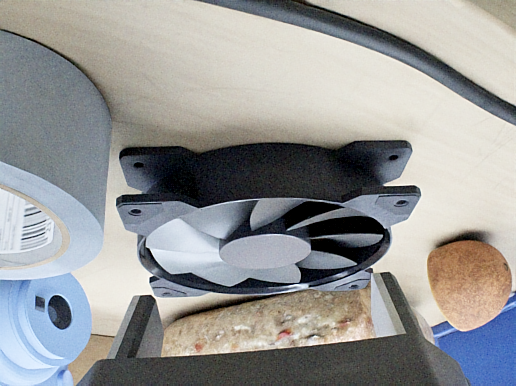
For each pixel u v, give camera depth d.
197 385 0.142
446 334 0.530
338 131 0.225
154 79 0.190
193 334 0.402
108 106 0.201
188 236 0.262
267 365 0.147
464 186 0.274
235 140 0.227
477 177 0.267
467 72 0.194
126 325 0.194
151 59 0.181
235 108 0.208
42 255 0.210
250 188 0.220
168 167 0.234
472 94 0.196
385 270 0.378
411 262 0.368
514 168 0.261
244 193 0.219
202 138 0.224
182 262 0.288
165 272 0.293
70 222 0.180
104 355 0.492
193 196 0.226
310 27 0.163
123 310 0.429
